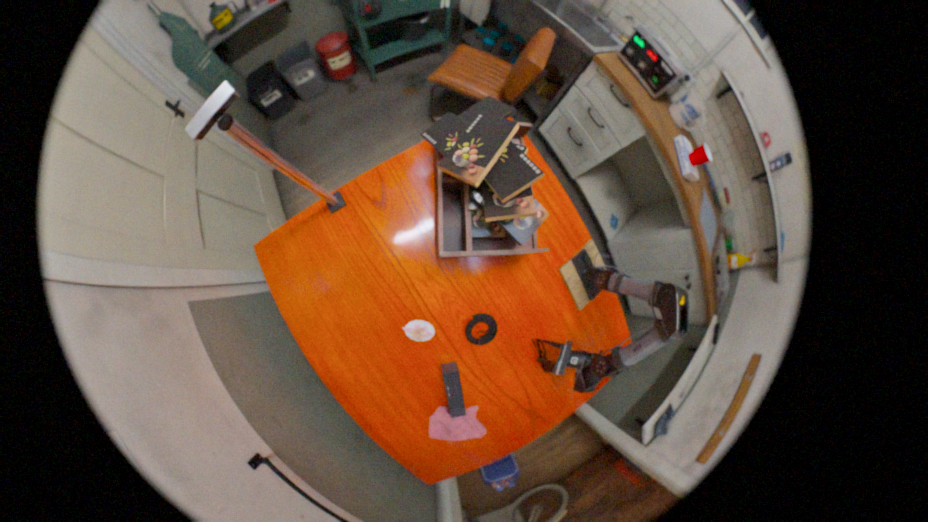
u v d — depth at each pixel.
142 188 0.318
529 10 0.838
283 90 1.382
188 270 0.403
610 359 0.346
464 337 0.616
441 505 0.432
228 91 0.185
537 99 1.414
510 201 0.432
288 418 0.424
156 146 0.402
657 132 0.596
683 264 0.639
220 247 0.677
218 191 0.775
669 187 0.945
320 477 0.292
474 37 1.566
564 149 1.327
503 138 0.426
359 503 0.266
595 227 1.412
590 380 0.367
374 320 0.627
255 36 1.012
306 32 1.273
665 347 0.628
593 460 0.808
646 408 0.400
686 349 0.462
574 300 0.622
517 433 0.516
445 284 0.652
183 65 0.494
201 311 0.392
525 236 0.464
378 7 0.970
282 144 1.550
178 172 0.518
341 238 0.680
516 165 0.425
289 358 0.654
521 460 0.965
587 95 0.904
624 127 0.790
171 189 0.463
